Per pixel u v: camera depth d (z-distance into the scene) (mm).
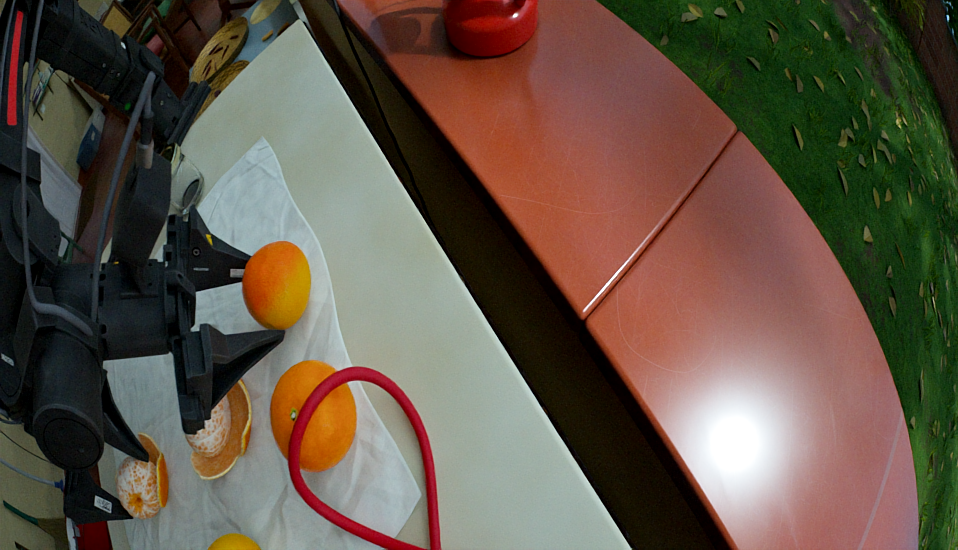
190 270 243
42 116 1417
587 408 468
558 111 351
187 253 233
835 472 189
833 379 216
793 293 250
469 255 708
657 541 469
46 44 112
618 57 368
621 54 369
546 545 212
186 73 1696
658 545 476
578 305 283
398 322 280
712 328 257
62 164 1824
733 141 312
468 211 516
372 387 265
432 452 244
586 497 218
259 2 1119
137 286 164
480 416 247
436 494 228
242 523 239
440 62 402
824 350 227
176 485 256
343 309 291
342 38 736
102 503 191
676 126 326
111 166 2035
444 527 225
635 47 370
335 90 388
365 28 456
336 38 826
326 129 367
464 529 223
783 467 207
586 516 214
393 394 244
